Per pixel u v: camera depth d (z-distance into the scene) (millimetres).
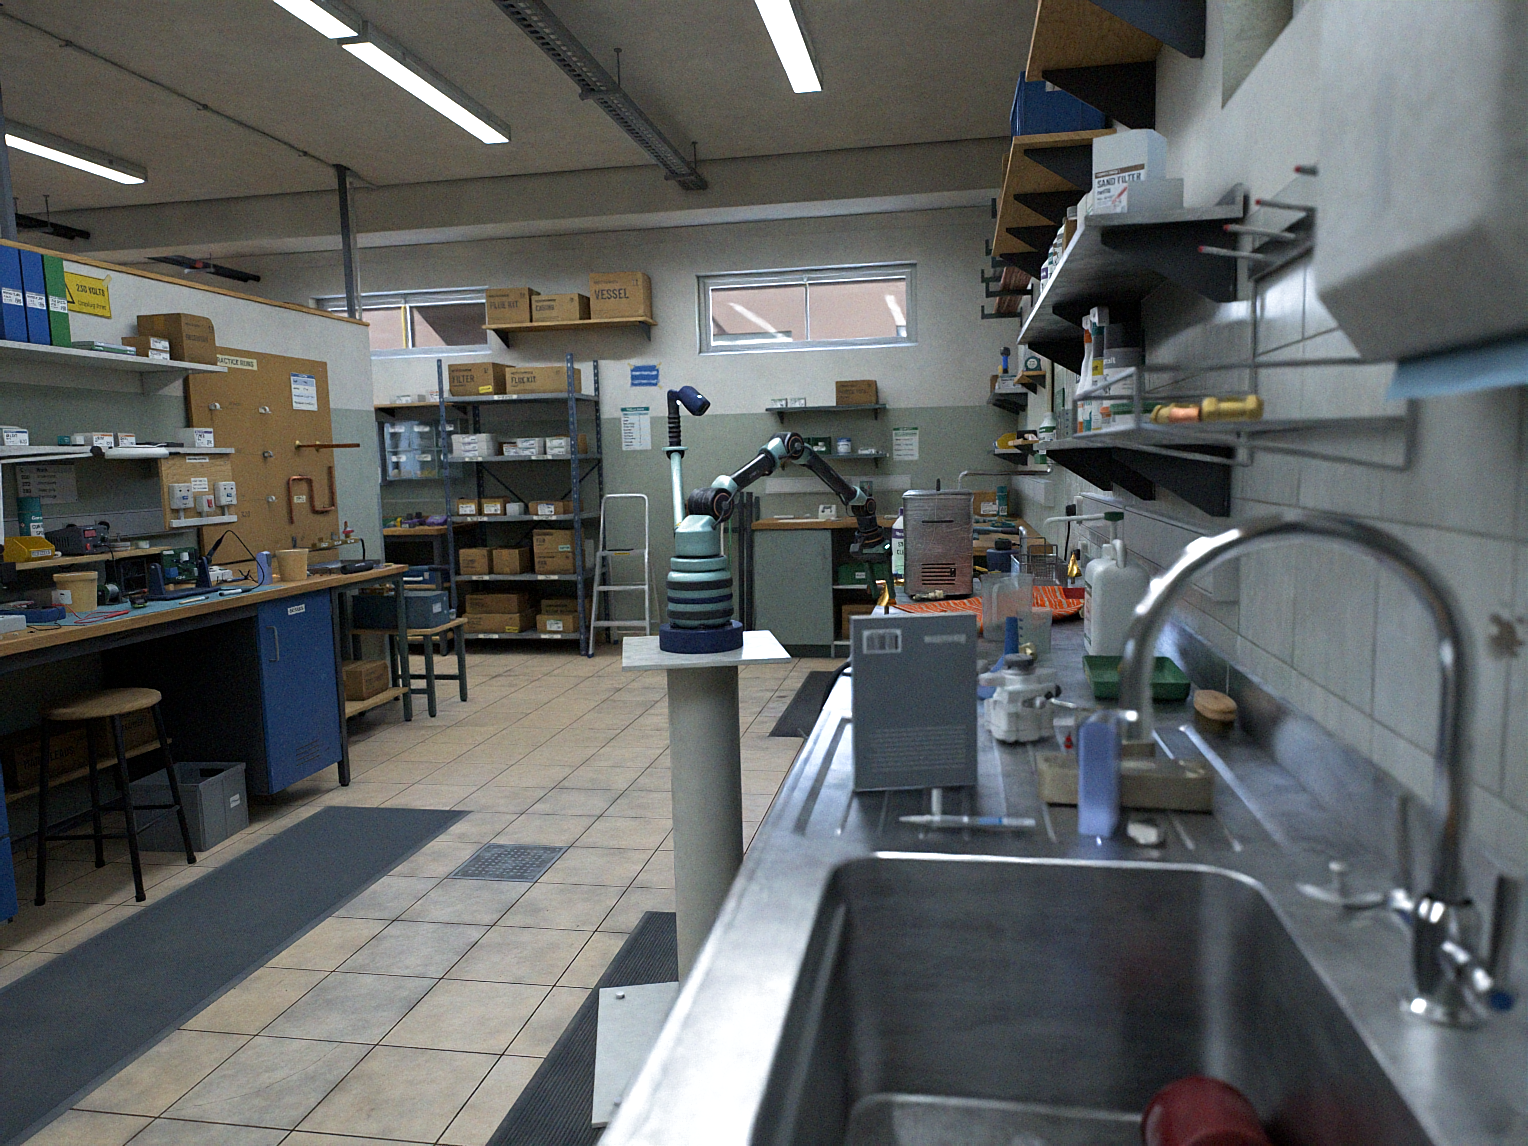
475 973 2629
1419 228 643
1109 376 1854
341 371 5345
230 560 4467
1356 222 743
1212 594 1538
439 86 4155
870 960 1045
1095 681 1659
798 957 827
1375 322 766
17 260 3213
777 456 2261
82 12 3522
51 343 3340
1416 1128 620
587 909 2989
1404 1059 668
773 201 5399
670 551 7317
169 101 4381
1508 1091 633
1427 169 631
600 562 6990
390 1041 2326
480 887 3167
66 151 4836
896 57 4112
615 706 5486
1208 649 1645
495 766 4444
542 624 7013
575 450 6787
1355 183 744
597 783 4169
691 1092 654
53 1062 2271
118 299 3919
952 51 4066
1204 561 709
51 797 3615
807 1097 801
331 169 5429
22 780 3238
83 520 3707
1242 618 1508
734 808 2174
